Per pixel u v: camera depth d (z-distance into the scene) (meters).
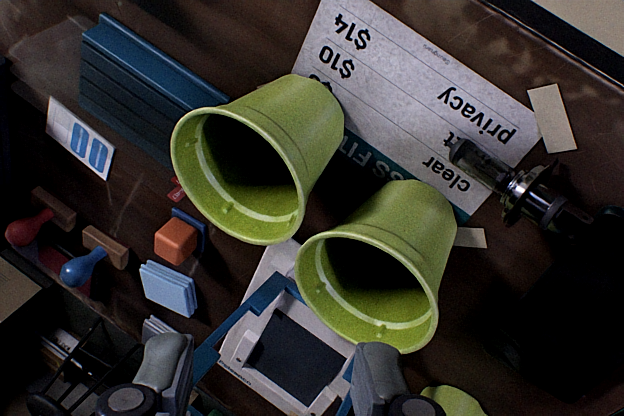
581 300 0.392
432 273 0.363
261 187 0.421
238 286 0.587
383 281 0.429
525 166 0.369
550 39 0.322
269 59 0.417
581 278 0.383
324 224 0.482
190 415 0.194
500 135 0.364
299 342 0.569
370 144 0.415
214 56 0.439
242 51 0.424
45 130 0.597
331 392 0.588
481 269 0.430
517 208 0.349
